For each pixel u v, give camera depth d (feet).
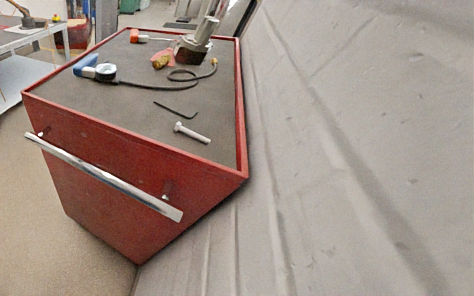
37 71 7.138
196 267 0.954
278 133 0.716
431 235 0.266
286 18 1.068
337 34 0.611
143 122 1.067
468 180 0.254
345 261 0.353
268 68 1.042
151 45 2.090
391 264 0.293
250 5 7.570
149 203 0.922
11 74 7.026
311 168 0.508
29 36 4.827
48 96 1.332
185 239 1.286
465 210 0.247
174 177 0.976
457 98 0.293
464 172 0.259
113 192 1.529
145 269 2.294
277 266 0.492
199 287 0.846
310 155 0.528
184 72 1.537
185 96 1.258
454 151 0.275
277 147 0.688
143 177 1.140
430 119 0.314
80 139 1.279
